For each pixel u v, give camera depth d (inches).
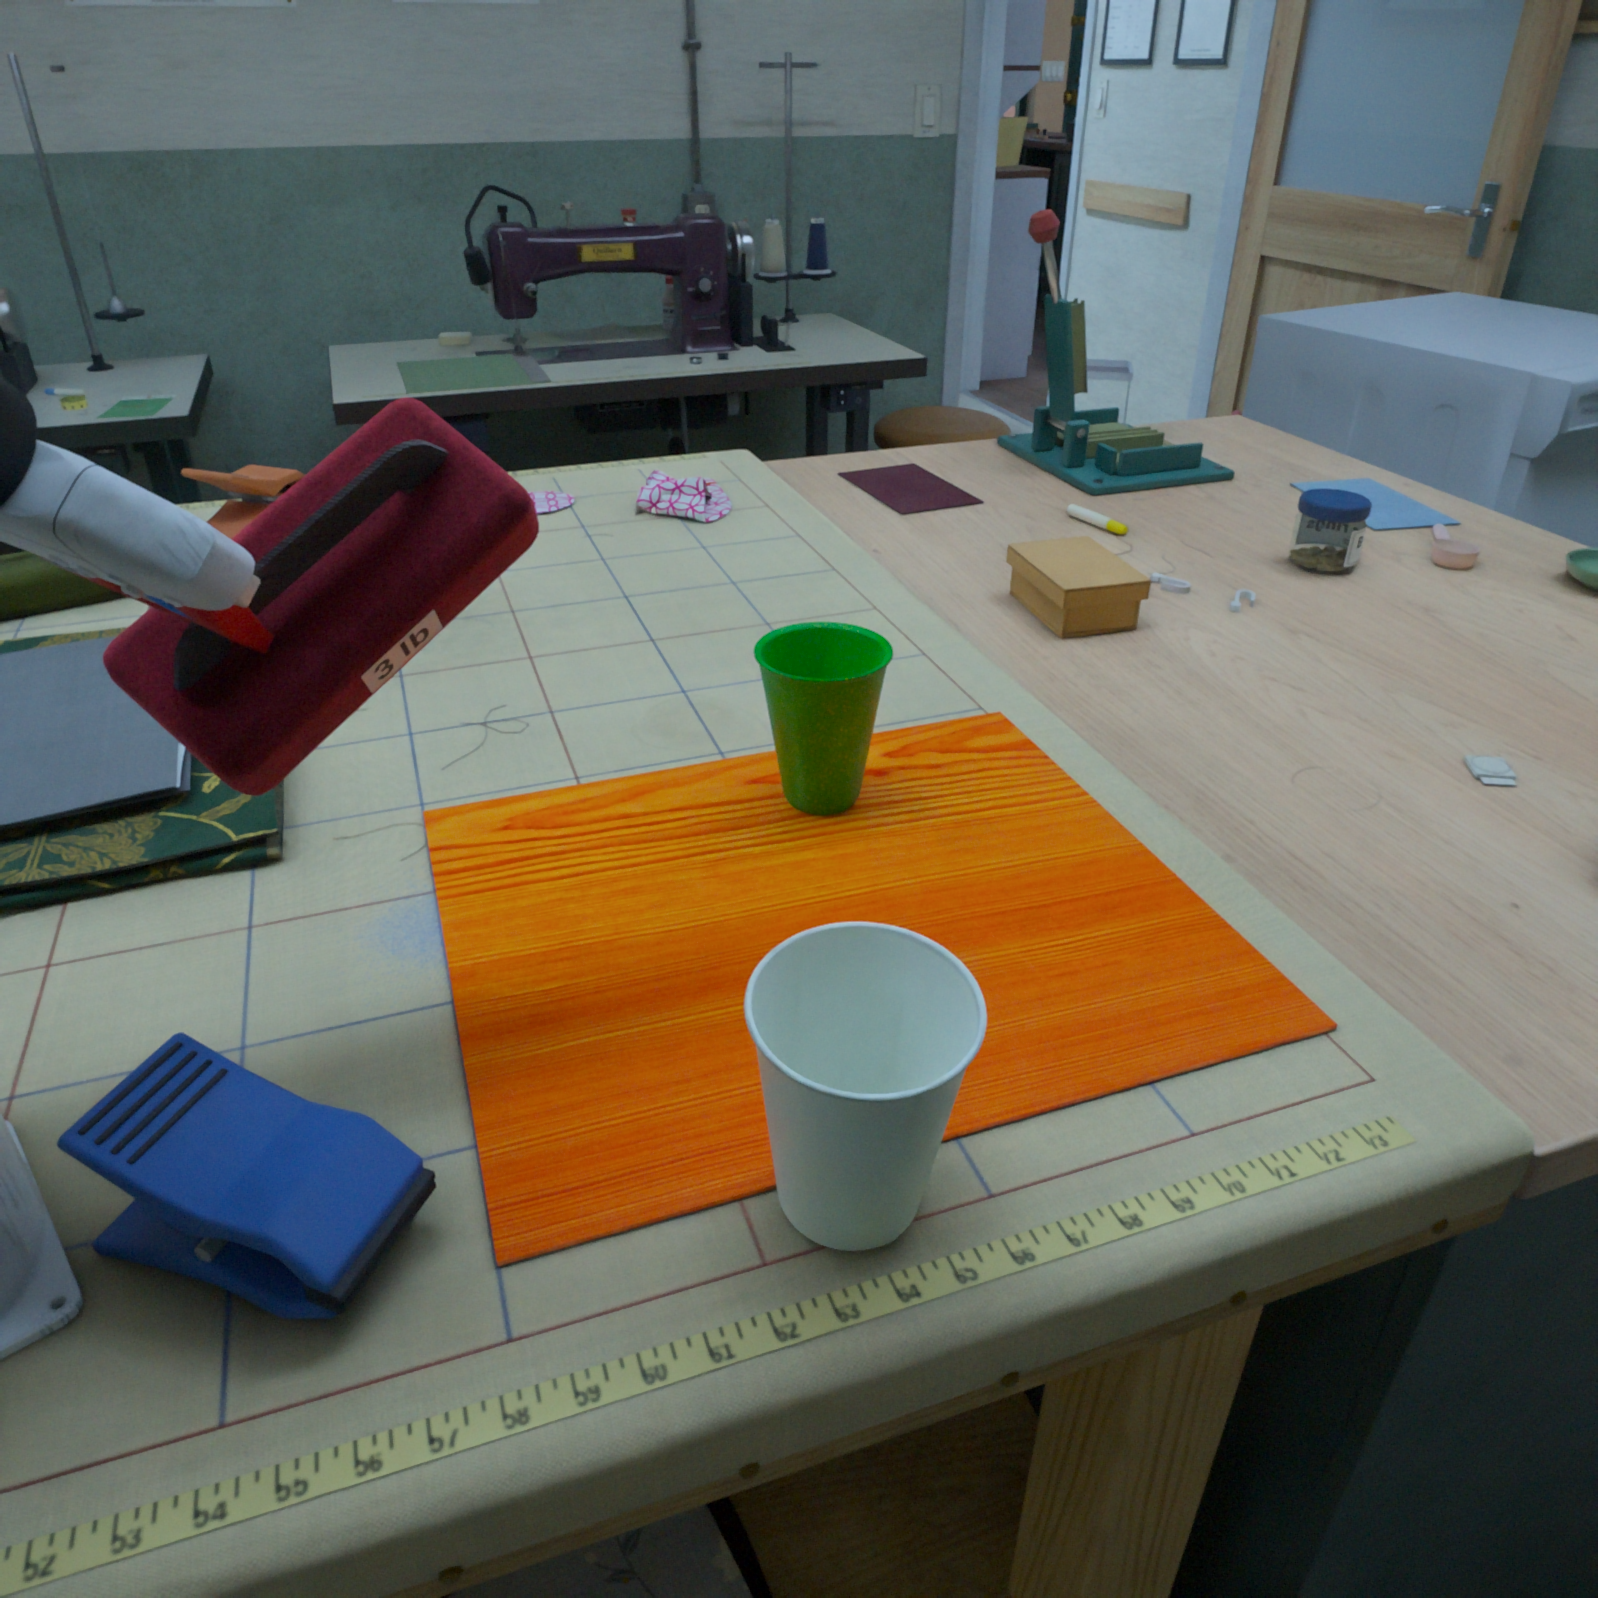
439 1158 20.74
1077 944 25.56
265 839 28.59
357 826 29.79
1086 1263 18.93
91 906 26.95
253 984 24.66
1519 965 26.38
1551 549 49.12
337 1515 15.64
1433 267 109.40
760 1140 20.91
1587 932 27.38
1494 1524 34.13
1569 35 95.06
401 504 19.19
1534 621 42.74
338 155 100.50
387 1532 15.66
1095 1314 18.83
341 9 95.72
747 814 29.99
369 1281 18.63
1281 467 59.09
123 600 42.41
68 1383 17.16
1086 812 30.07
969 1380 18.53
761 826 29.52
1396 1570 33.17
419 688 36.38
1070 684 38.37
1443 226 107.64
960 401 211.17
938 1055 19.11
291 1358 17.51
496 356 100.43
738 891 27.20
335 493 19.16
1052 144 273.14
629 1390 17.08
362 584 18.74
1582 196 100.74
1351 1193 20.19
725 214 113.12
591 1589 34.78
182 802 29.61
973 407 207.46
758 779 31.46
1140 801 30.78
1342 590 45.24
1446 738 35.29
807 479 57.33
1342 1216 20.11
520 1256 18.89
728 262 102.28
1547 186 103.50
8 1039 23.25
